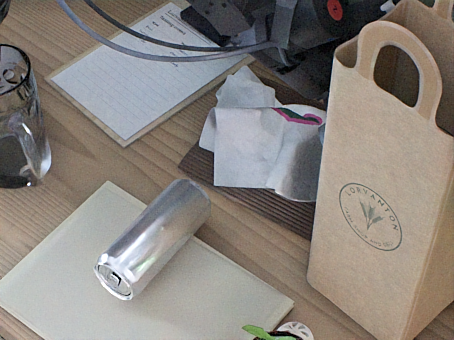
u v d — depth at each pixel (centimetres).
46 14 136.6
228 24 97.6
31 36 134.3
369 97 81.3
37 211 117.6
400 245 91.1
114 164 120.8
